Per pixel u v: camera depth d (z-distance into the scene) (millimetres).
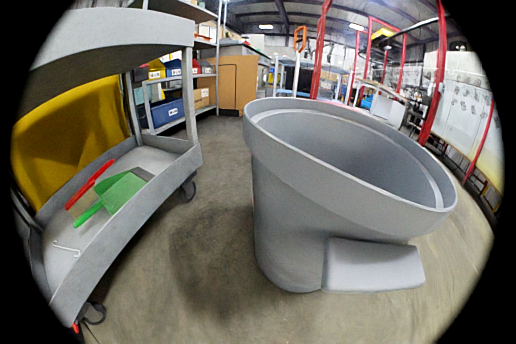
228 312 270
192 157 483
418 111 3597
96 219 248
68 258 111
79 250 149
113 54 149
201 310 262
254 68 1376
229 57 1370
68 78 98
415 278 51
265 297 315
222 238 472
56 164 210
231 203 610
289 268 214
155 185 339
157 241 416
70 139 272
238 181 729
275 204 165
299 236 151
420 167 175
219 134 1205
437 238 341
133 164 489
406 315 142
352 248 91
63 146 239
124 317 157
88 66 124
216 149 986
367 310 227
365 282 65
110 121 477
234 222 533
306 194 103
